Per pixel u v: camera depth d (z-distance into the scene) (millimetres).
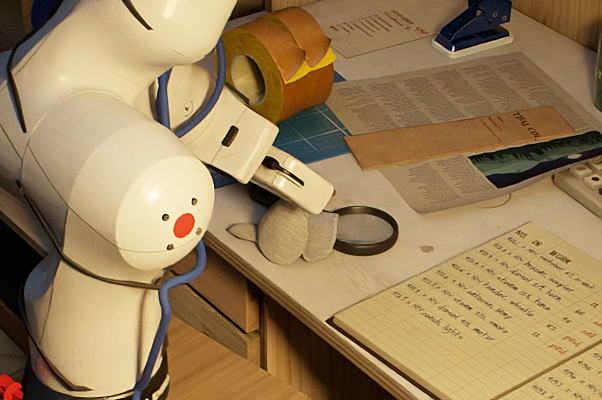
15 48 1302
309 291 1731
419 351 1631
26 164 1259
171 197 1212
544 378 1601
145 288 1288
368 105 2057
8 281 2846
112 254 1233
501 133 2005
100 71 1288
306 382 1975
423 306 1694
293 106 1963
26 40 1320
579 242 1822
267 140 1577
